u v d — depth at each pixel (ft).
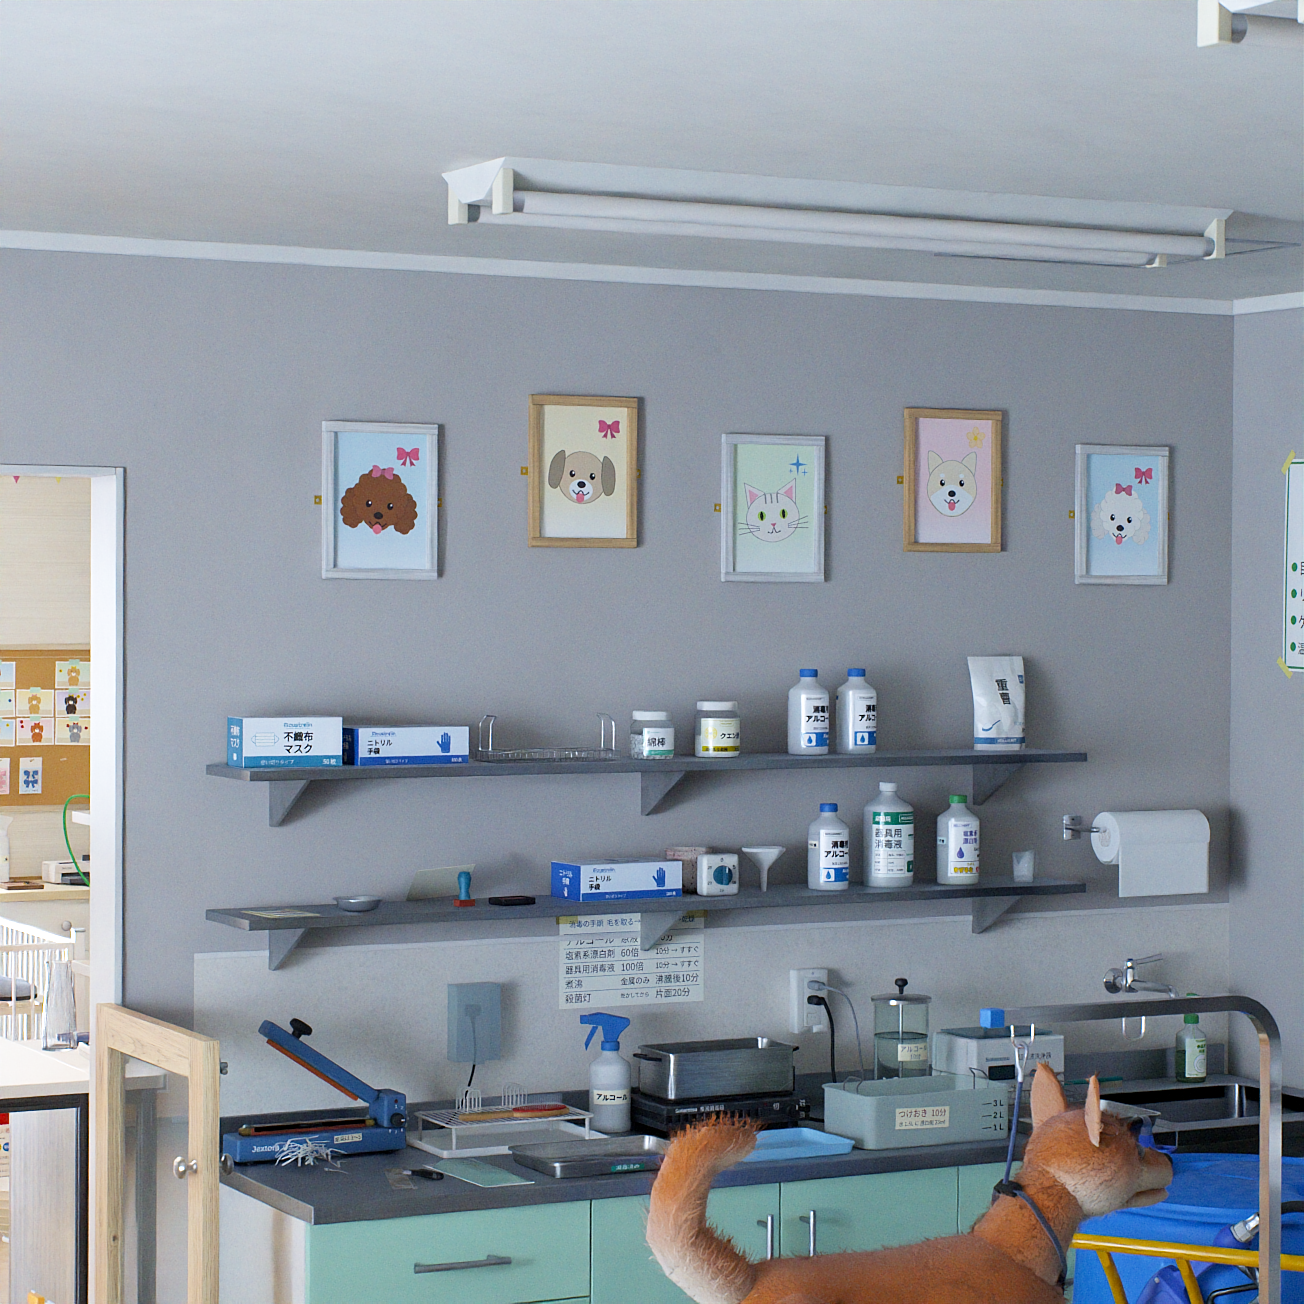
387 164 15.104
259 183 15.837
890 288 20.558
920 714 20.764
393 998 19.109
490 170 14.942
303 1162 18.268
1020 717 20.803
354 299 18.917
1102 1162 12.215
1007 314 21.016
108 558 18.362
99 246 18.163
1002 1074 20.211
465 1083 19.334
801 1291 11.664
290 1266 17.232
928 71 12.342
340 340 18.881
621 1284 17.860
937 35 11.548
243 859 18.662
